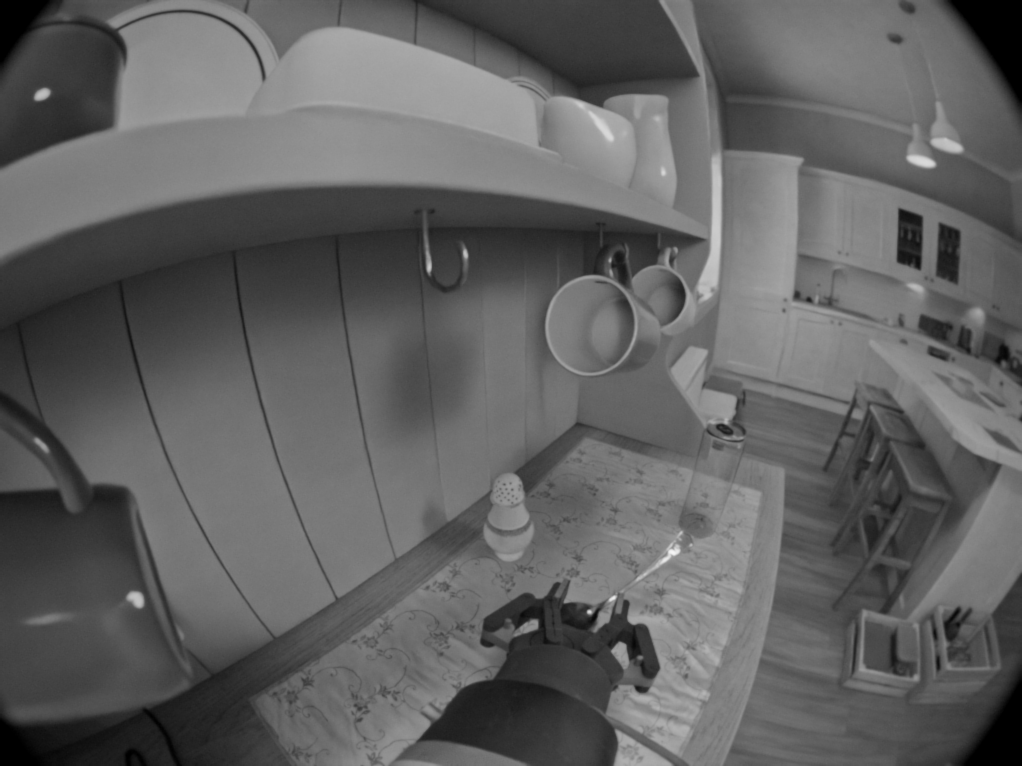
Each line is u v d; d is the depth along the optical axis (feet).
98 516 0.193
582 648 0.689
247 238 0.518
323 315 0.979
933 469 2.341
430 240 1.215
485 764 0.306
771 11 3.205
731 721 0.662
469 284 1.419
